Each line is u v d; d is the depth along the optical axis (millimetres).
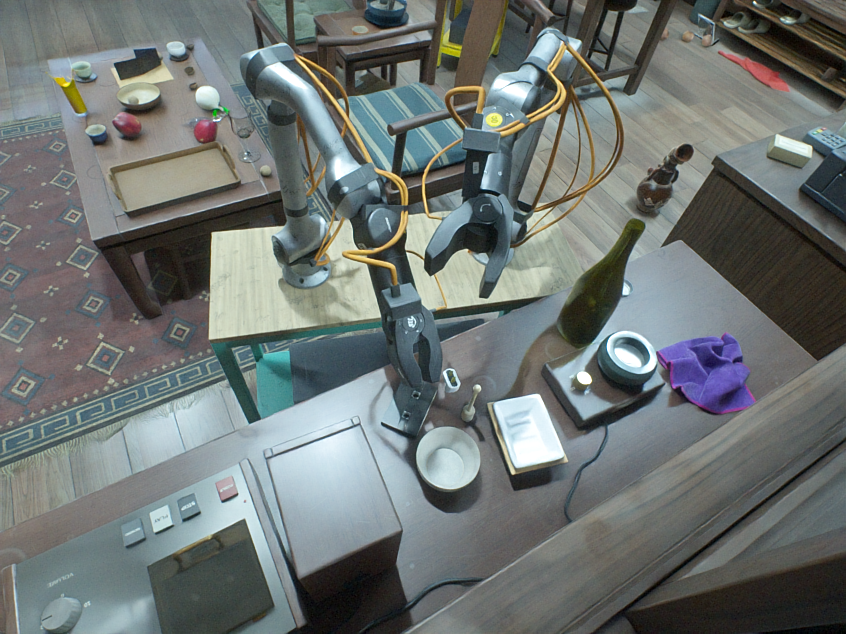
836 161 1186
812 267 1243
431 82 2133
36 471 1459
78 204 2102
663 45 3551
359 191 729
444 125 1894
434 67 2083
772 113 3112
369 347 1521
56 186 2153
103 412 1577
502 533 751
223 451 786
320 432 606
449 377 859
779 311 1357
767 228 1307
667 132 2870
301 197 935
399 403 849
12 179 2154
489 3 1681
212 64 2064
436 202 2326
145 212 1525
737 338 1019
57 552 615
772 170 1323
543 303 1028
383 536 542
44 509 1401
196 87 1943
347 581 643
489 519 761
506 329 979
